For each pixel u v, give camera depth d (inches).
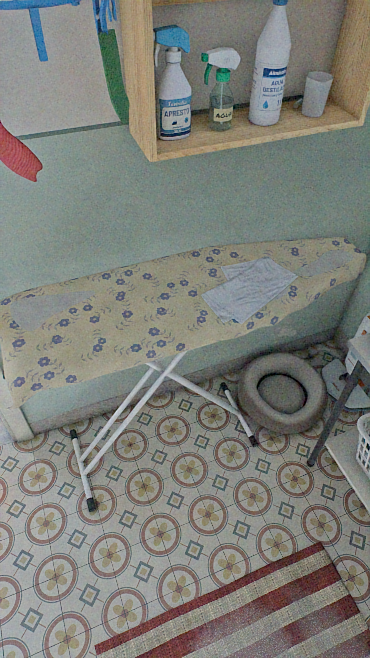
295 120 47.39
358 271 57.66
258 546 66.69
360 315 84.06
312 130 46.52
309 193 62.08
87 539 66.77
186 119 42.61
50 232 51.00
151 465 74.77
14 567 64.02
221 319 49.81
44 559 64.81
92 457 75.47
